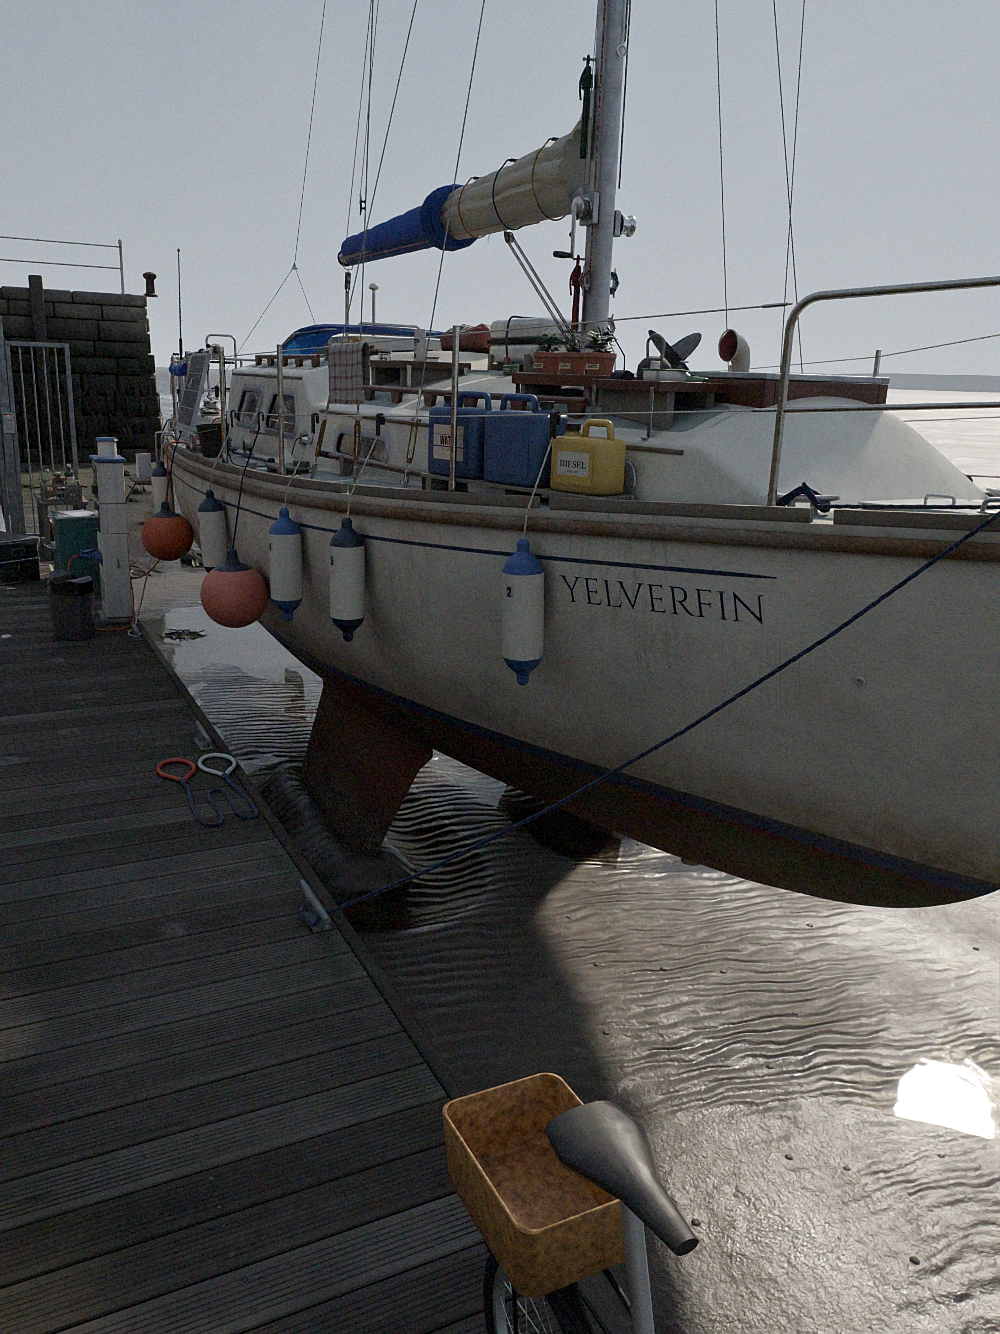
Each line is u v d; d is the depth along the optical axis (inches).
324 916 130.04
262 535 203.46
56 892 139.53
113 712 211.94
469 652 160.48
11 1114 98.37
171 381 349.60
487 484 150.61
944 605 109.87
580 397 154.59
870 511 111.69
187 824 161.55
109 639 267.43
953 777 118.07
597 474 136.66
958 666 111.59
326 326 272.69
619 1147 54.94
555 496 152.91
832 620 117.70
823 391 140.60
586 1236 58.81
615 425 147.91
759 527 119.34
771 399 137.00
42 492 369.29
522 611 138.99
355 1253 84.23
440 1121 99.38
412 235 254.54
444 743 195.42
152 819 162.86
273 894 141.01
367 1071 106.09
